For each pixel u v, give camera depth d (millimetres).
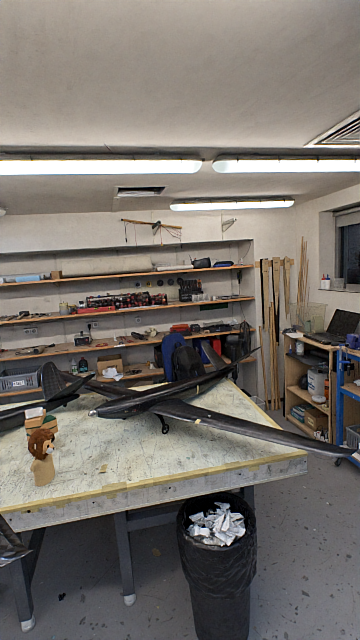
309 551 2020
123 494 1449
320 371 3222
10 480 1552
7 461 1715
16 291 3713
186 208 3008
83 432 1969
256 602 1741
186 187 2552
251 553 1435
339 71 1088
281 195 3147
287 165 1884
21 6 736
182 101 1212
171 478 1483
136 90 1115
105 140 1523
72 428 2030
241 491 1840
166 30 842
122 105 1210
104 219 3367
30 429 1766
